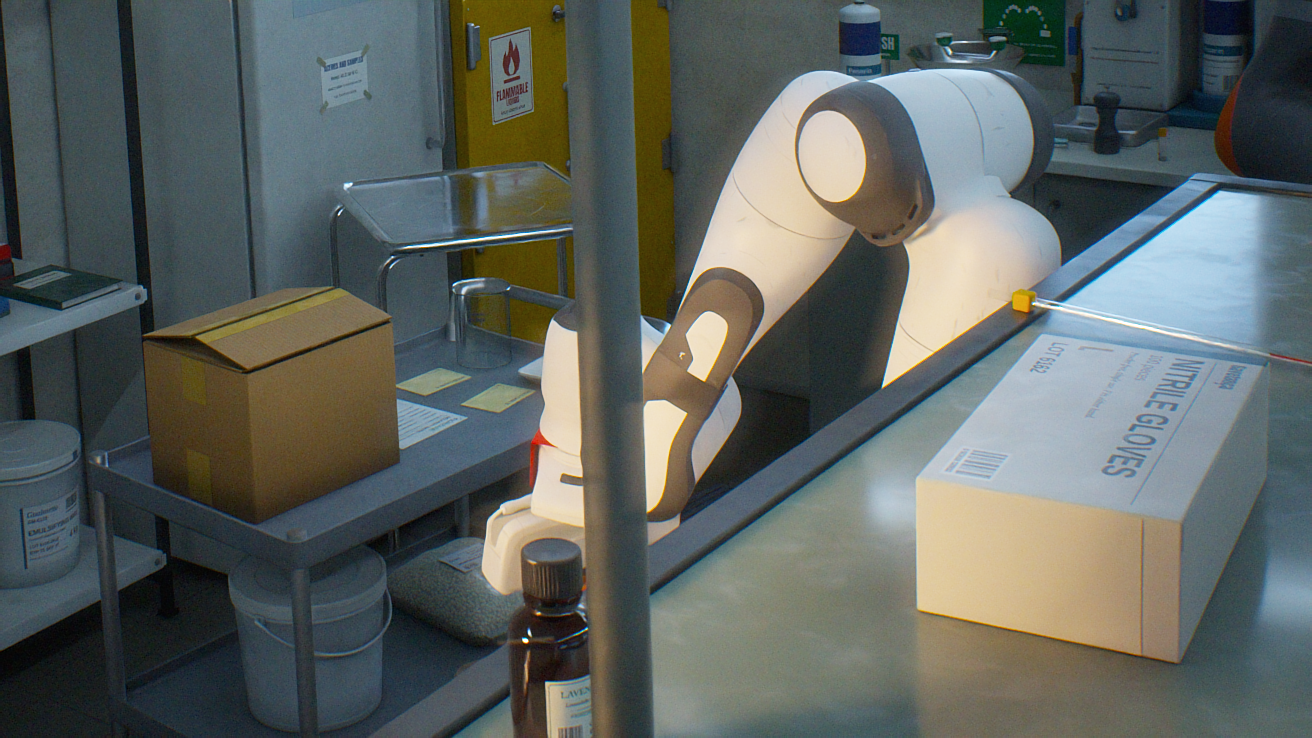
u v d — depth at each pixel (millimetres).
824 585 946
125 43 4029
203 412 2650
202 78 4149
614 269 577
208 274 4229
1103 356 1047
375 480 2732
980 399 1173
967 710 827
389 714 2794
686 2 5358
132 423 4461
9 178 4337
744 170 1615
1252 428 994
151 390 2728
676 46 5399
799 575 958
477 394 3043
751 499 1039
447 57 4656
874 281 4411
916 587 939
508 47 4753
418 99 4466
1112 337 1267
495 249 4762
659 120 5309
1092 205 4071
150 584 4382
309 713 2532
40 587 4051
